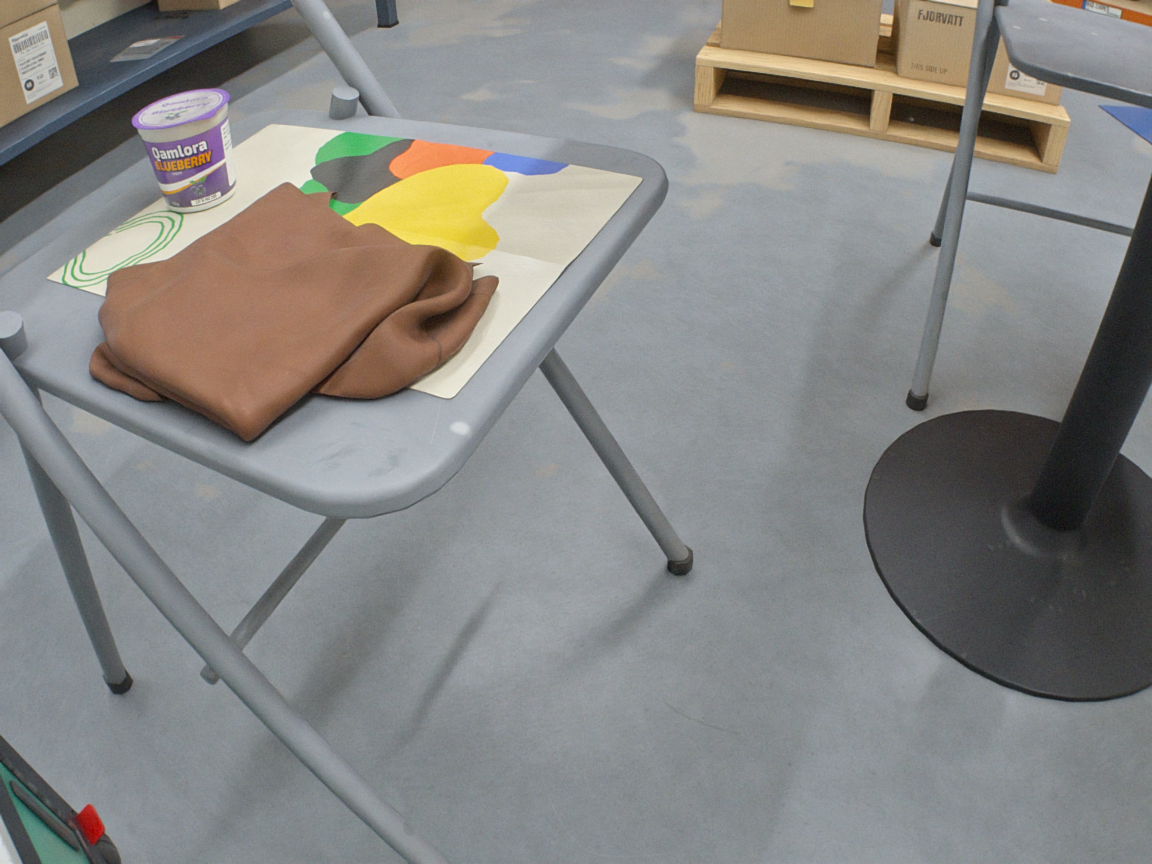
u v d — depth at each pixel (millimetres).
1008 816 654
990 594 823
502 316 445
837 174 1580
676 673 797
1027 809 656
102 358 422
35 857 412
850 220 1441
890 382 1108
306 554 653
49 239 1526
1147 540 858
